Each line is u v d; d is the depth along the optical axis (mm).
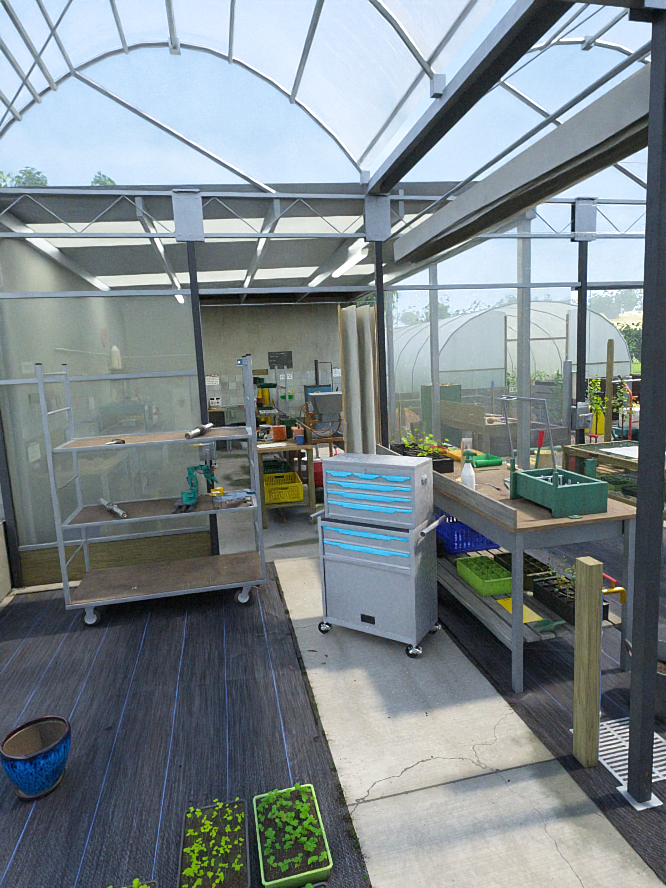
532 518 2619
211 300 10638
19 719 2616
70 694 2801
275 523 5636
